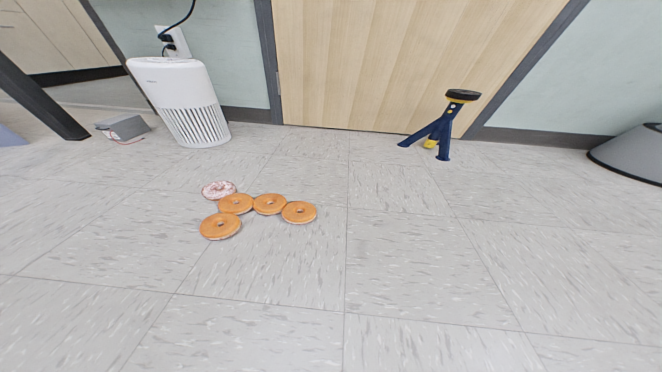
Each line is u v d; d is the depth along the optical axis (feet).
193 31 2.466
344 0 2.089
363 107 3.027
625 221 1.885
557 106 2.785
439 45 2.323
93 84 5.074
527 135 3.178
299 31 2.339
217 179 2.078
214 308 1.106
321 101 3.012
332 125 3.336
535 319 1.149
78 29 4.846
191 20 2.378
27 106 2.195
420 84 2.687
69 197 1.748
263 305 1.132
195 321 1.052
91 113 3.420
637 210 2.033
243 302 1.139
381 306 1.161
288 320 1.078
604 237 1.702
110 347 0.949
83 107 3.643
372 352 0.986
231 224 1.465
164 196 1.824
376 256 1.431
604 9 1.990
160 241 1.436
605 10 1.995
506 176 2.446
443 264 1.407
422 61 2.469
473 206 1.945
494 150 3.064
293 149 2.728
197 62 2.037
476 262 1.435
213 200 1.783
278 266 1.328
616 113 2.787
